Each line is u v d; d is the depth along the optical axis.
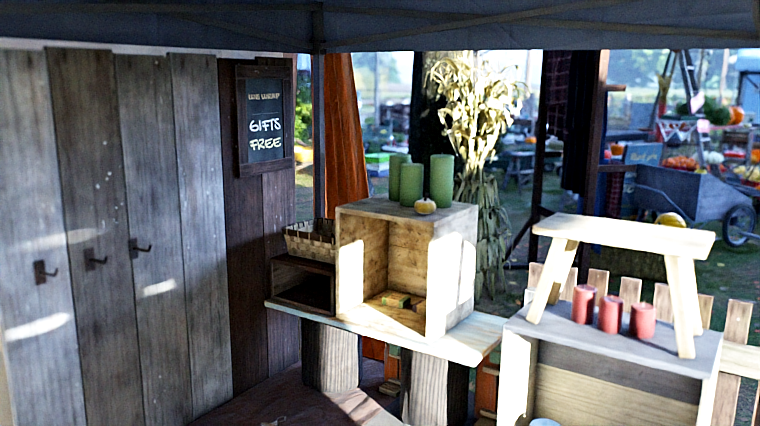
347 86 2.416
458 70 4.641
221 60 1.857
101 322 1.631
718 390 1.902
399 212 1.802
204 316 1.938
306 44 2.325
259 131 2.020
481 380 1.929
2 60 1.339
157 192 1.726
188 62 1.755
